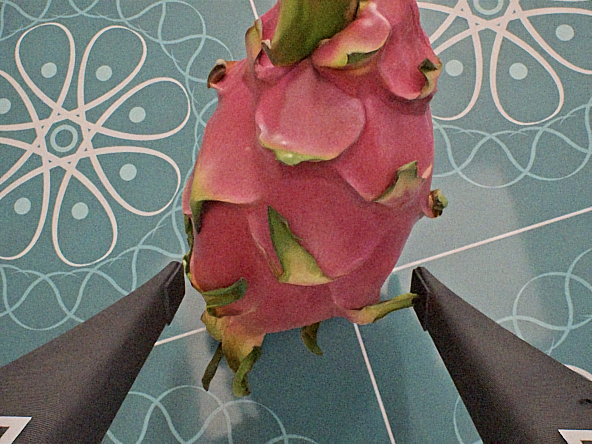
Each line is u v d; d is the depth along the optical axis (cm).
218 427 17.0
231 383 17.2
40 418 7.6
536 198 17.5
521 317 16.8
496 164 17.9
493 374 9.1
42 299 18.3
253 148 10.3
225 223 11.4
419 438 16.4
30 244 18.8
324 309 12.6
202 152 11.4
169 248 18.3
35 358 9.2
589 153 17.7
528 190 17.6
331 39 9.2
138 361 10.9
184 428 17.1
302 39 9.4
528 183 17.6
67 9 20.5
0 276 18.6
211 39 19.7
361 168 9.9
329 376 17.0
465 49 18.7
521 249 17.2
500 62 18.5
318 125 9.6
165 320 13.2
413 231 17.7
